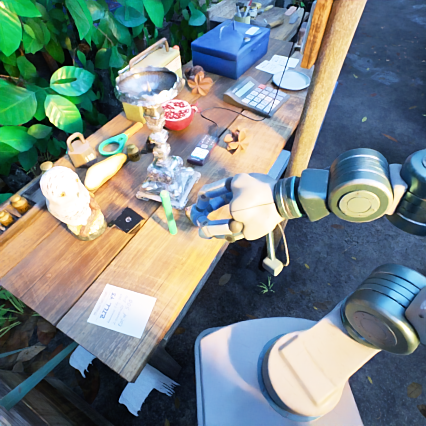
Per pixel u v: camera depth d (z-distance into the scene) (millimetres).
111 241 546
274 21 1579
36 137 1174
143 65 728
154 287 488
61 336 1166
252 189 368
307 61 516
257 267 1345
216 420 495
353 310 450
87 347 429
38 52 2850
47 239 550
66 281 496
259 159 686
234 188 385
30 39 1042
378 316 407
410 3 3581
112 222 532
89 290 485
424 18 3268
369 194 291
